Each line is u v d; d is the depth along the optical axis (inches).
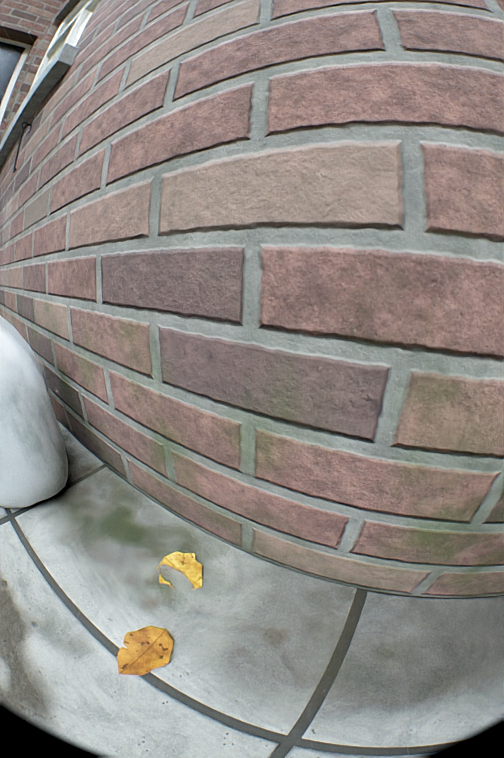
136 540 9.88
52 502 10.45
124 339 11.22
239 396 8.68
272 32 5.98
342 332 6.86
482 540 5.15
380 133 5.51
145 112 9.02
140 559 8.75
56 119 14.05
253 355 8.19
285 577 8.71
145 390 11.07
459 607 4.80
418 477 6.27
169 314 9.58
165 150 8.70
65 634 3.09
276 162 6.92
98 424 14.43
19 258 19.62
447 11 3.16
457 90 4.18
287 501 8.53
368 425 6.84
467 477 5.54
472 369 5.38
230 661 4.11
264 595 7.66
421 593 6.26
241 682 3.10
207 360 9.06
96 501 11.83
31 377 11.49
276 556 9.41
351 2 4.48
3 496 7.71
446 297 5.53
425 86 4.58
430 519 6.12
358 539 7.41
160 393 10.58
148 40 8.56
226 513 10.21
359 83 5.37
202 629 5.57
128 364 11.38
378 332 6.43
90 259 11.90
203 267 8.56
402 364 6.24
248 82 6.79
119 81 9.79
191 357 9.39
